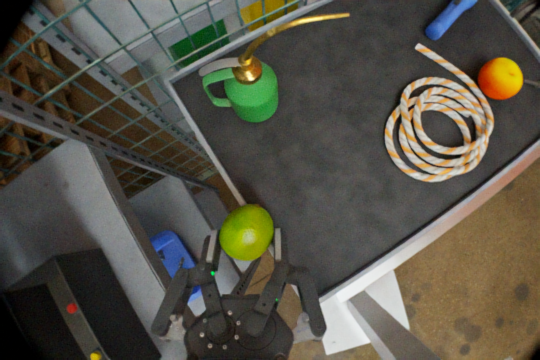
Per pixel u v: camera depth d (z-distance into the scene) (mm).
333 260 415
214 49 829
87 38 460
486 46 478
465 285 1322
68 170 420
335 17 277
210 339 190
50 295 380
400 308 1293
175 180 858
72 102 1464
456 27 483
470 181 436
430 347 1272
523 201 1393
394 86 461
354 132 447
